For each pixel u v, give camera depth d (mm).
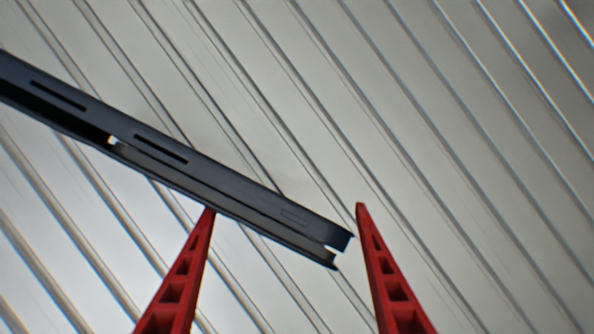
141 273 410
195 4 441
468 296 453
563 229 475
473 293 454
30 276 397
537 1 495
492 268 459
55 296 403
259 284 424
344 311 434
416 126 462
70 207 407
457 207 460
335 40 458
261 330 422
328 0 460
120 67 424
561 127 499
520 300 460
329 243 185
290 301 427
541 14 495
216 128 432
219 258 422
